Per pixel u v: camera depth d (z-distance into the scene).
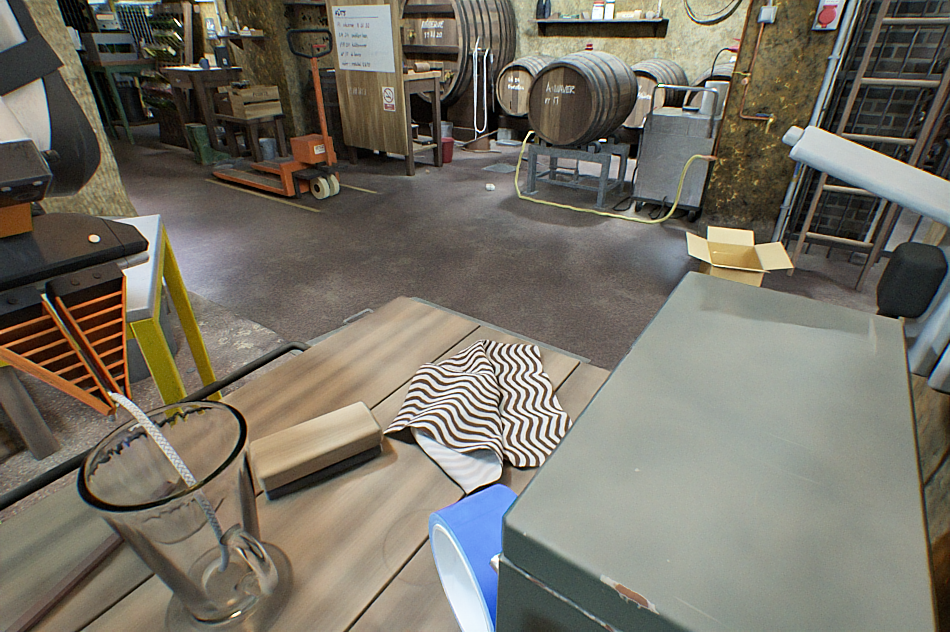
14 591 0.353
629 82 3.695
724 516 0.150
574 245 3.204
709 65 5.190
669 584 0.132
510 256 3.048
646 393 0.201
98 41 5.431
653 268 2.897
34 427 1.459
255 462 0.415
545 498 0.156
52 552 0.379
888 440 0.178
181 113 5.374
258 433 0.491
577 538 0.144
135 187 4.347
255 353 1.994
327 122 5.028
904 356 0.224
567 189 4.315
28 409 1.433
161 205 3.911
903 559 0.138
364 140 4.796
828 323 0.248
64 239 0.320
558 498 0.156
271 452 0.421
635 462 0.169
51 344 0.300
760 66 2.745
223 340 2.076
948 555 0.292
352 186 4.385
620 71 3.595
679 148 3.390
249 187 4.355
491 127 6.483
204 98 5.081
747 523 0.148
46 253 0.311
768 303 0.266
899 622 0.123
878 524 0.147
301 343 0.657
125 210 1.995
